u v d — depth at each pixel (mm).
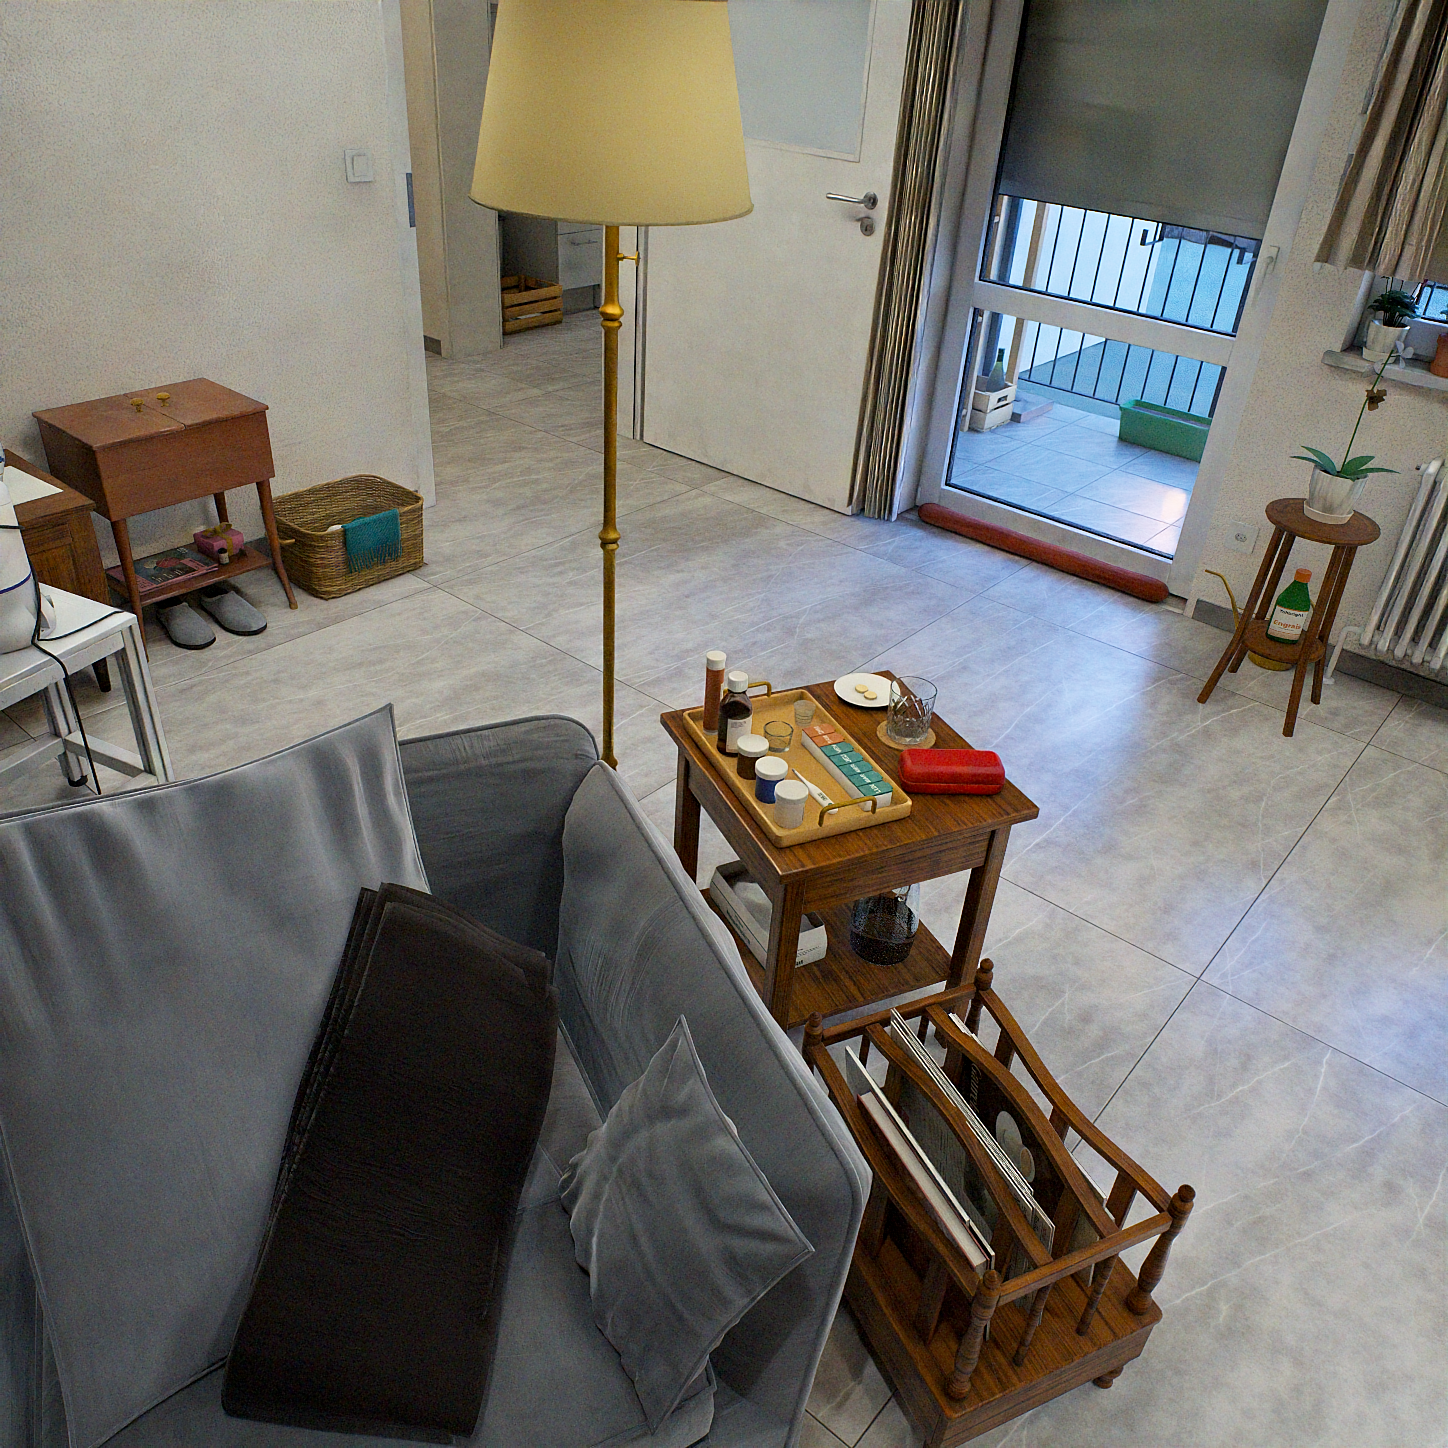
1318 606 2985
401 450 3928
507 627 3395
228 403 3093
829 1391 1610
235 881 1269
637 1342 1171
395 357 3767
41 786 2645
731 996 1322
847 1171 1138
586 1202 1252
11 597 2140
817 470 4241
